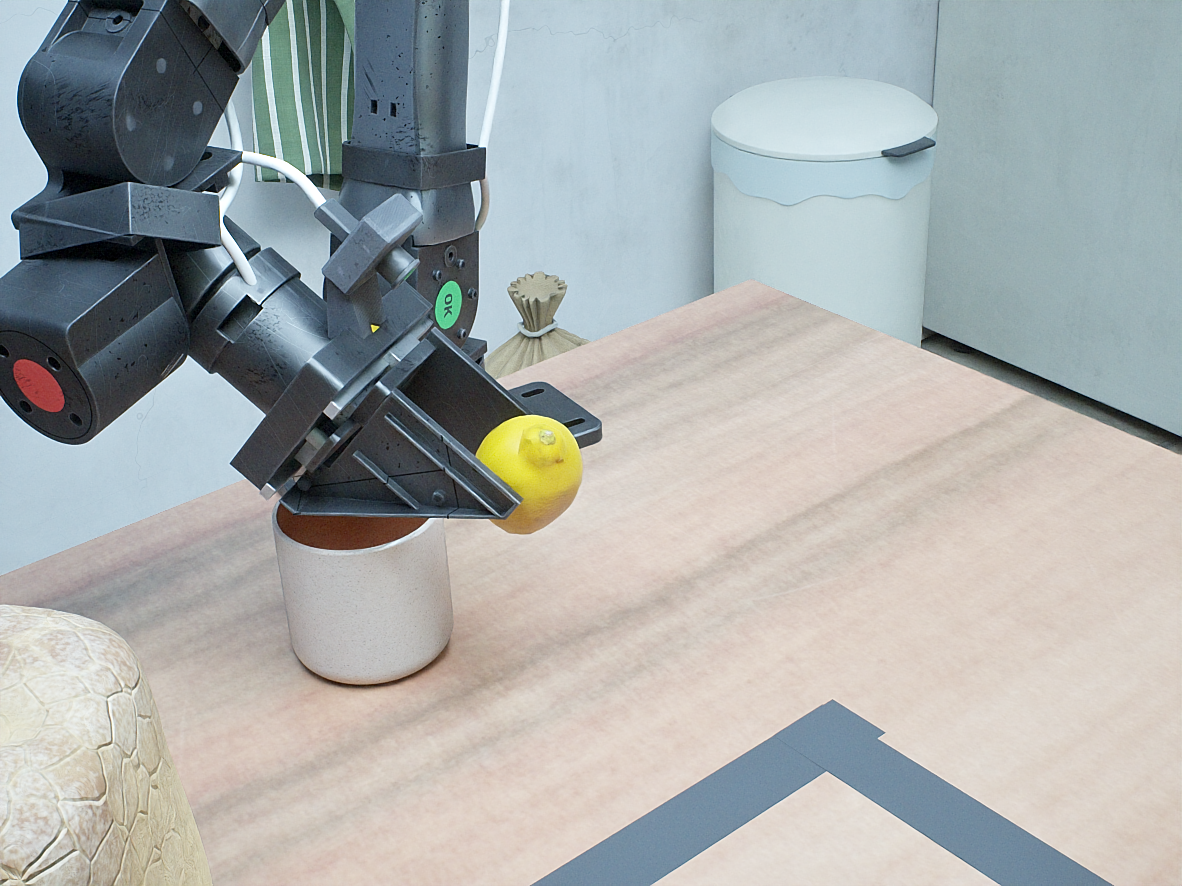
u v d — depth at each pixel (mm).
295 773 723
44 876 378
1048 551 852
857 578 838
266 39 1660
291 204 1886
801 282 2068
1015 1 2305
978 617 804
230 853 680
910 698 751
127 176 663
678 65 2165
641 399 1018
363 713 758
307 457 718
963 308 2583
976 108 2427
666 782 708
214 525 908
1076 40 2244
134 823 418
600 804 697
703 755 722
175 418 1899
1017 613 805
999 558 848
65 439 681
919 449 950
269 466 701
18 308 651
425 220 844
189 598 846
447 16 826
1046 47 2288
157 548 890
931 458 941
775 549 864
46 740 400
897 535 871
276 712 761
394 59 828
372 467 707
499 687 771
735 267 2122
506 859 671
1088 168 2299
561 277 2179
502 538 884
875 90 2095
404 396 692
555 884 657
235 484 947
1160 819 676
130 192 655
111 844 401
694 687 765
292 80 1678
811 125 2007
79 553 888
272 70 1669
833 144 1981
